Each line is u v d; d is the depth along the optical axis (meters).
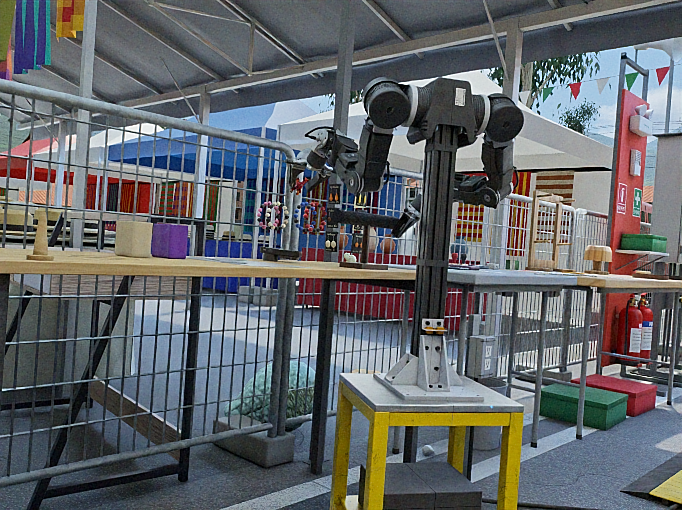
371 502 1.373
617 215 4.259
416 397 1.434
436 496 1.475
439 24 4.571
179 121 1.921
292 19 5.053
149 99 7.440
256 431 2.219
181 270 1.269
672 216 4.654
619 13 3.959
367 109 1.523
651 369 4.737
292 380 2.573
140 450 1.900
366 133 1.565
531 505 2.051
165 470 2.026
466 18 4.399
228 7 5.061
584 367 2.890
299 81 6.020
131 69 6.970
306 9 4.851
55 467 1.719
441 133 1.552
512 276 2.329
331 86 5.705
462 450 1.734
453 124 1.524
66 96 1.671
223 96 6.866
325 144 1.768
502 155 1.631
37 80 8.120
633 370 4.819
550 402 3.250
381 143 1.564
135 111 1.815
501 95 1.597
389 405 1.377
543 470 2.433
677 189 4.639
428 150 1.569
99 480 1.896
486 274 2.198
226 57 4.994
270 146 2.187
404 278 1.805
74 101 1.686
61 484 1.848
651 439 2.985
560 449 2.719
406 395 1.432
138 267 1.200
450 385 1.568
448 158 1.550
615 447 2.810
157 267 1.229
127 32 6.086
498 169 1.659
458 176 1.815
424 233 1.563
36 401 2.688
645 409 3.529
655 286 3.208
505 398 1.519
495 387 2.614
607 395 3.282
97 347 1.869
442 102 1.515
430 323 1.548
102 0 5.536
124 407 2.489
